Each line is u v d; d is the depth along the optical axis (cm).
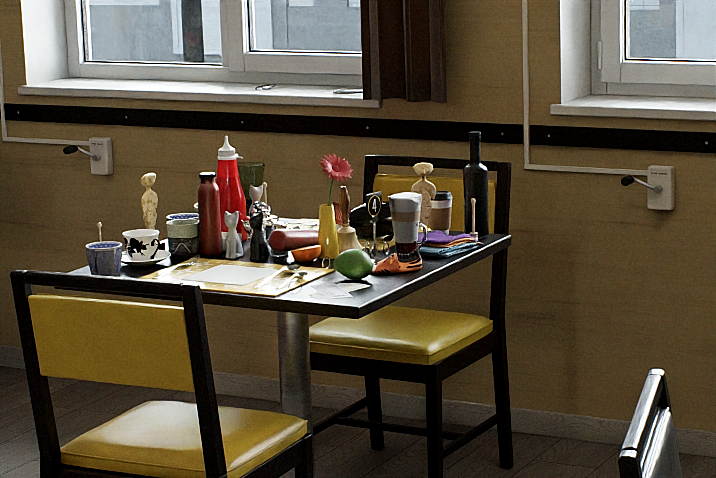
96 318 368.9
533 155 519.2
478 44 520.7
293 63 574.8
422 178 441.6
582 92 525.8
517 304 530.9
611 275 514.9
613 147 505.8
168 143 578.9
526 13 510.8
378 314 493.3
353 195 550.2
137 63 609.7
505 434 501.3
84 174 597.4
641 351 515.1
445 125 529.3
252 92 562.0
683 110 493.5
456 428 543.1
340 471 507.9
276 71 578.4
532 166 519.0
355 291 394.9
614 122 505.6
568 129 511.1
